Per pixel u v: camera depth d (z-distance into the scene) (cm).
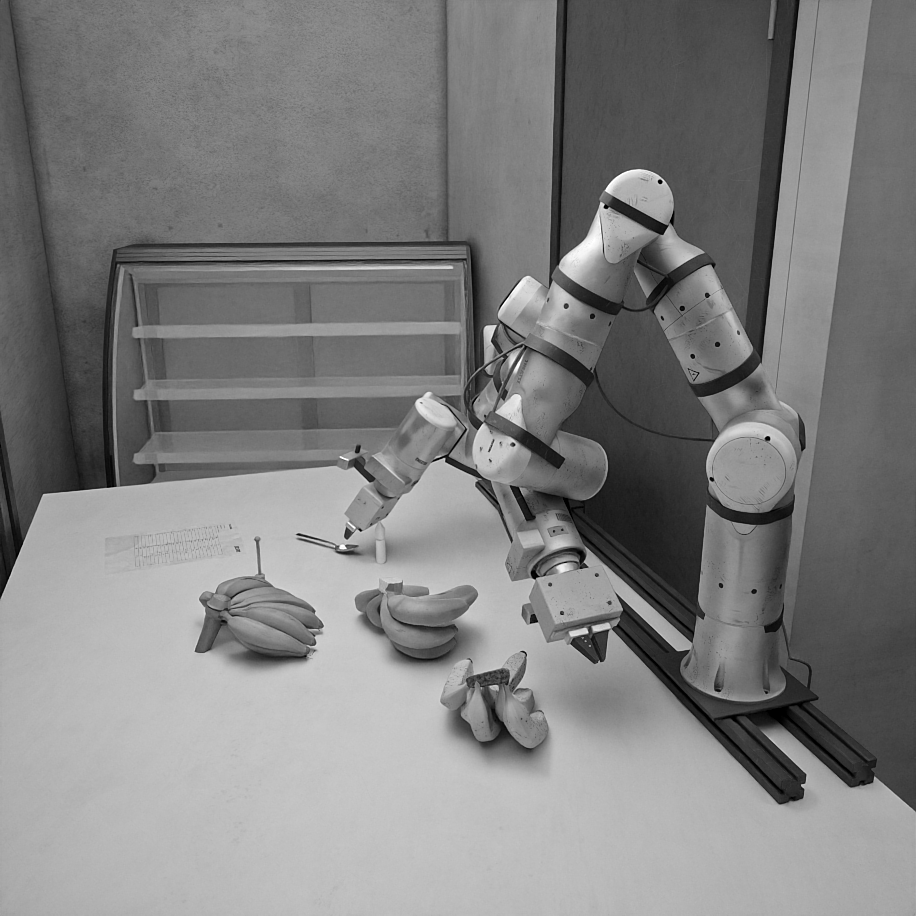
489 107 287.9
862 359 142.0
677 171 178.6
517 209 270.9
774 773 118.4
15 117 282.0
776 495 121.8
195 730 134.5
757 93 151.1
